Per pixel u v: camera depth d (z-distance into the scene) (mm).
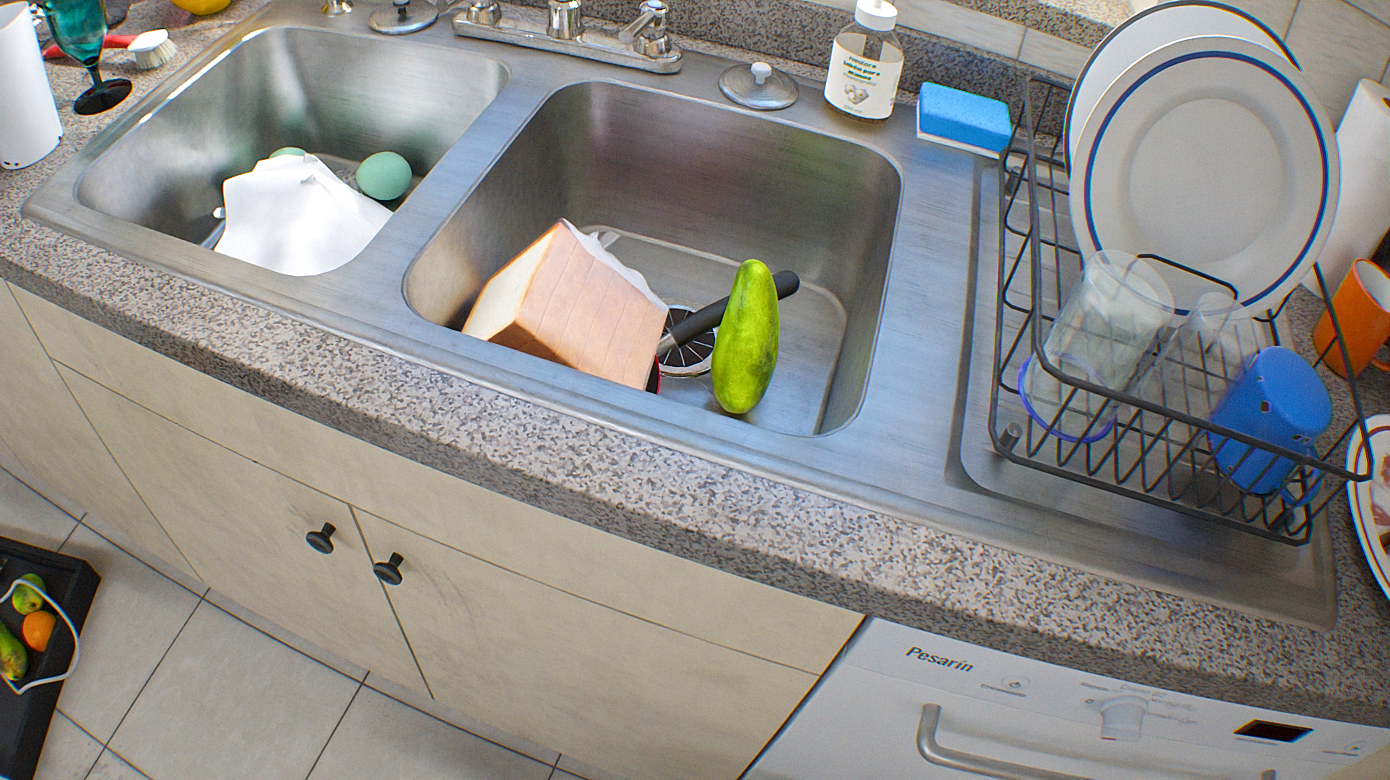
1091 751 569
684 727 857
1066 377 449
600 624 733
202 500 985
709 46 932
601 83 880
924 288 659
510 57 912
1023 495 526
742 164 876
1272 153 476
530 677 926
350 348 629
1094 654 444
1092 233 576
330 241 854
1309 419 417
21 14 734
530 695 980
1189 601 447
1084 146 543
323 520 835
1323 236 469
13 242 729
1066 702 522
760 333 764
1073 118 595
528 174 860
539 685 935
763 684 698
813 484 535
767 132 839
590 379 602
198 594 1428
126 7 1054
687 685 763
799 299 920
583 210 987
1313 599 423
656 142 903
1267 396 437
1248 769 500
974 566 488
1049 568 481
